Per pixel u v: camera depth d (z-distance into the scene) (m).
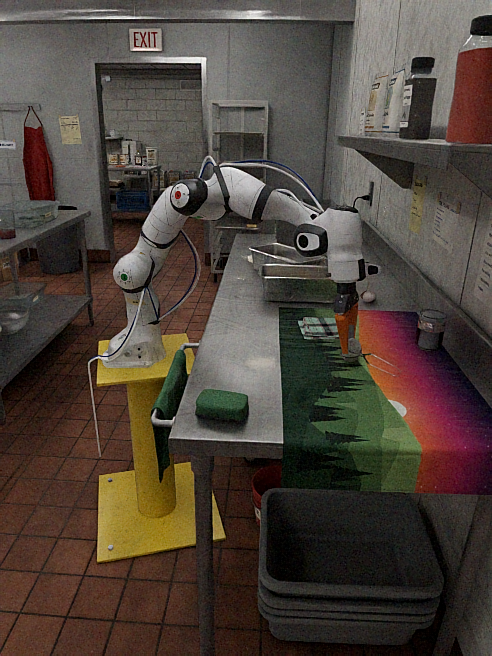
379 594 1.278
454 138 0.832
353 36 3.398
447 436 0.956
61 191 5.212
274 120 4.834
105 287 4.652
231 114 4.832
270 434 0.956
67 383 2.903
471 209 1.336
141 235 1.501
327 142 4.805
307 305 1.663
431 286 1.568
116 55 4.668
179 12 3.392
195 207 1.334
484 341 1.168
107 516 1.896
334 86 4.381
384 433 0.963
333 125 4.378
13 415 2.567
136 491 2.033
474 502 1.248
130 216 8.379
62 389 2.835
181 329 3.717
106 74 9.368
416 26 1.887
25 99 4.862
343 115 3.784
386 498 1.622
